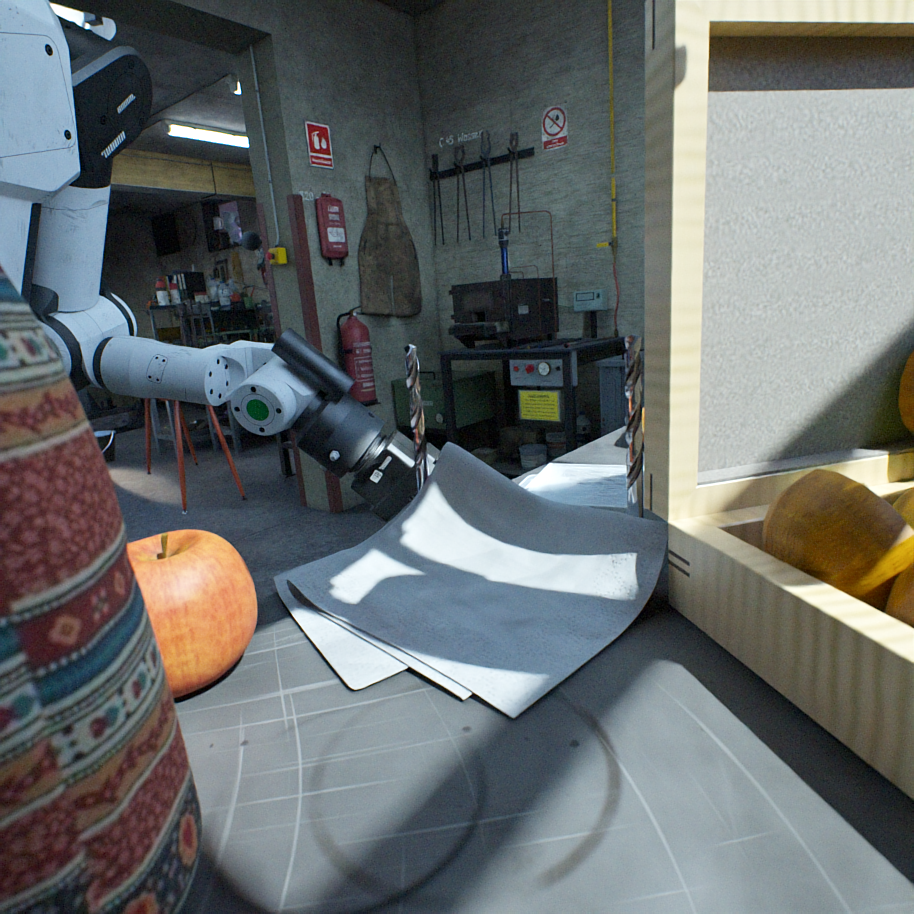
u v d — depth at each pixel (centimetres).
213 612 22.4
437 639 25.2
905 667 15.9
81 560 11.8
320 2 297.5
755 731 19.4
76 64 53.8
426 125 357.3
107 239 843.3
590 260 314.9
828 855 15.0
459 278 368.4
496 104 326.9
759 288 26.1
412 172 355.8
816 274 26.6
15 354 11.4
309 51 295.0
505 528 33.1
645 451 27.6
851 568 20.0
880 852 15.0
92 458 13.1
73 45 55.5
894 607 18.2
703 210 23.5
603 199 303.4
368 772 19.0
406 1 327.6
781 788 17.1
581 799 17.3
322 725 21.3
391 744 20.1
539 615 26.6
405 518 34.3
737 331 26.4
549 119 310.6
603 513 29.9
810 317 27.1
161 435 522.1
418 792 18.0
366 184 327.5
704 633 25.0
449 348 385.8
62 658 11.2
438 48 340.6
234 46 288.4
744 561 22.1
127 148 547.7
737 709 20.4
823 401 28.3
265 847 16.6
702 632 25.1
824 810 16.3
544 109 311.0
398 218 346.3
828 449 29.0
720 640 23.9
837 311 27.3
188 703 23.2
